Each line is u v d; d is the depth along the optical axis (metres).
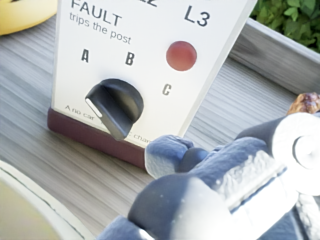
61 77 0.159
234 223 0.052
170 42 0.128
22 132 0.185
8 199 0.087
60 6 0.132
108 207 0.167
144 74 0.143
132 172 0.188
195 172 0.060
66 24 0.137
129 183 0.182
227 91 0.287
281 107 0.296
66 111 0.175
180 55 0.127
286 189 0.057
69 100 0.168
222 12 0.115
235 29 0.118
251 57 0.323
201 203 0.051
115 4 0.124
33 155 0.176
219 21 0.117
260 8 1.083
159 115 0.157
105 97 0.144
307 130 0.062
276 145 0.059
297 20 1.094
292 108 0.247
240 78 0.312
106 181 0.178
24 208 0.087
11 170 0.103
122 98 0.147
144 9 0.122
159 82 0.144
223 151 0.064
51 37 0.264
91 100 0.138
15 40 0.246
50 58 0.243
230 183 0.055
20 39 0.249
